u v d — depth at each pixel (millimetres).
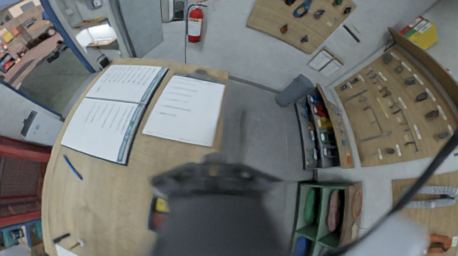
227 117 1411
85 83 1044
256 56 1233
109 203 178
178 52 1742
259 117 1540
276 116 1637
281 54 1126
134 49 1238
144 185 229
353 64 874
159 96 334
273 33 858
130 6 647
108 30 721
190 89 372
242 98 1603
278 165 1320
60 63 948
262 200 69
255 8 632
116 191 198
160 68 370
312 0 389
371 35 423
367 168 687
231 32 950
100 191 181
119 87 297
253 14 695
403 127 377
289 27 746
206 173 98
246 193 78
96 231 124
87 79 1075
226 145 1264
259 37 965
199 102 359
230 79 1714
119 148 234
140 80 328
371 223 378
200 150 305
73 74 1008
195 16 684
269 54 1166
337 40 697
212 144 316
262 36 945
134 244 147
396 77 395
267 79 1604
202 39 1059
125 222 170
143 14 927
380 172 534
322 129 1300
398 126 428
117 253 114
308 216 959
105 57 1075
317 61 1043
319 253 527
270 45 1039
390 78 464
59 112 761
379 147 604
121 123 259
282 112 1711
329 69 1088
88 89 269
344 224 466
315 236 680
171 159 276
